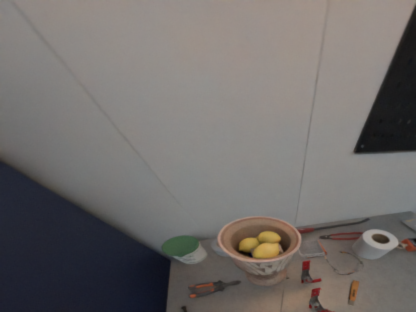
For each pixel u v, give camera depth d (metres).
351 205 0.800
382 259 0.683
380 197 0.796
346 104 0.396
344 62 0.328
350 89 0.371
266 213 0.701
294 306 0.531
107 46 0.249
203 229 0.698
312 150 0.485
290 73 0.324
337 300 0.552
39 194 0.353
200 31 0.256
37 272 0.308
